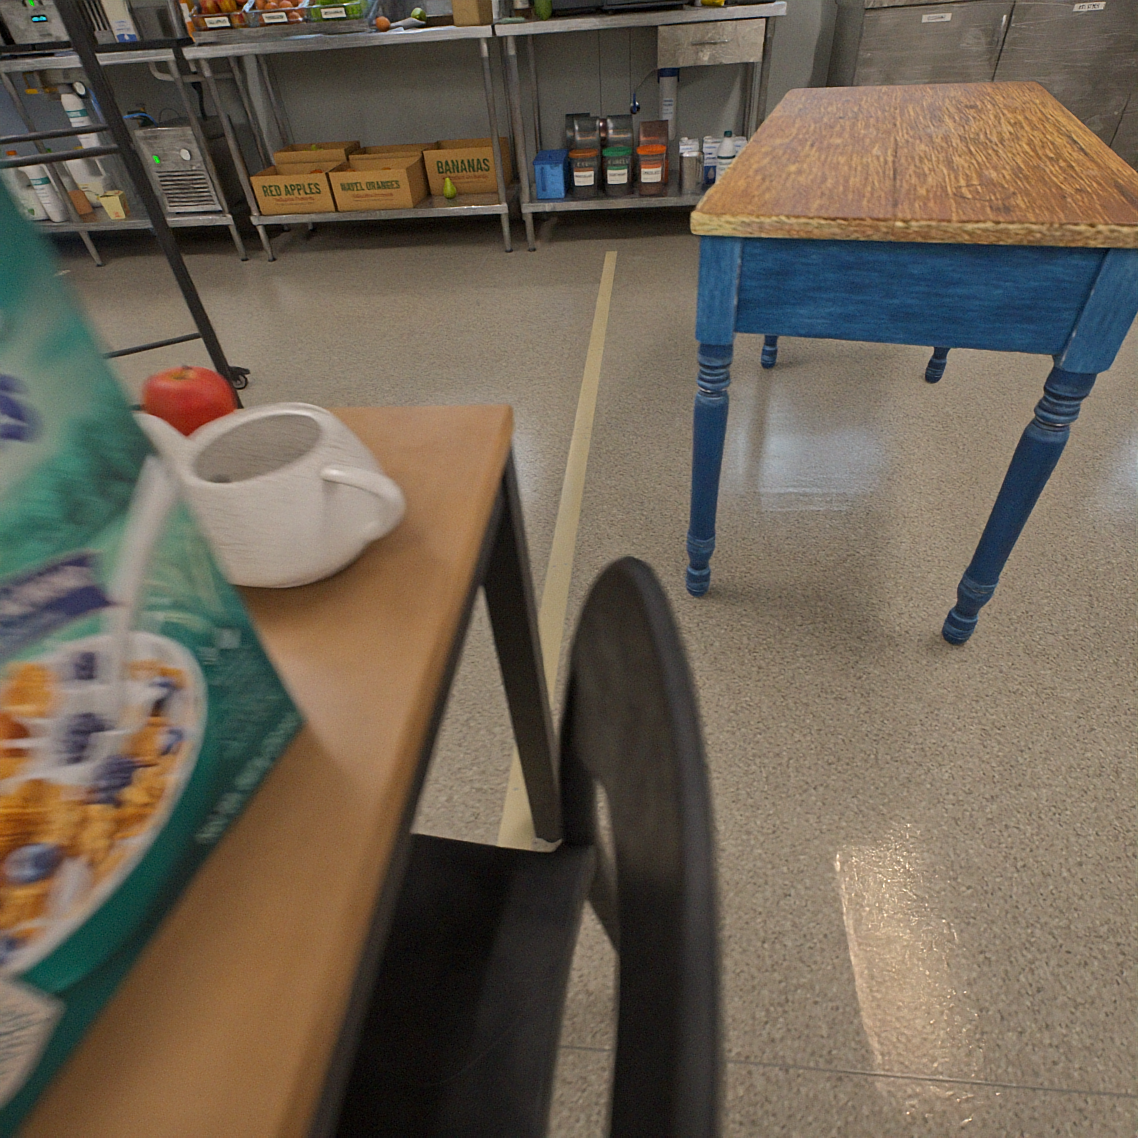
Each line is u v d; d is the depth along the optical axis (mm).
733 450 1887
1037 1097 786
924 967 895
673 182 3410
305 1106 240
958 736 1155
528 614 713
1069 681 1227
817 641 1337
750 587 1466
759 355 2339
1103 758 1107
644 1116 211
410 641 387
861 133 1289
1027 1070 806
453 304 2907
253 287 3252
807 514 1647
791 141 1275
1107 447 1784
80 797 229
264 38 3220
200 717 276
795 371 2230
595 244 3440
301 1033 243
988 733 1156
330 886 282
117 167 3915
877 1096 796
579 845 579
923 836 1028
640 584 329
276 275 3375
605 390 2211
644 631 315
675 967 205
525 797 1117
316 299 3065
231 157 3578
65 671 218
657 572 1521
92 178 3715
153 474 239
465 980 507
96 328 2953
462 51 3414
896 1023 850
